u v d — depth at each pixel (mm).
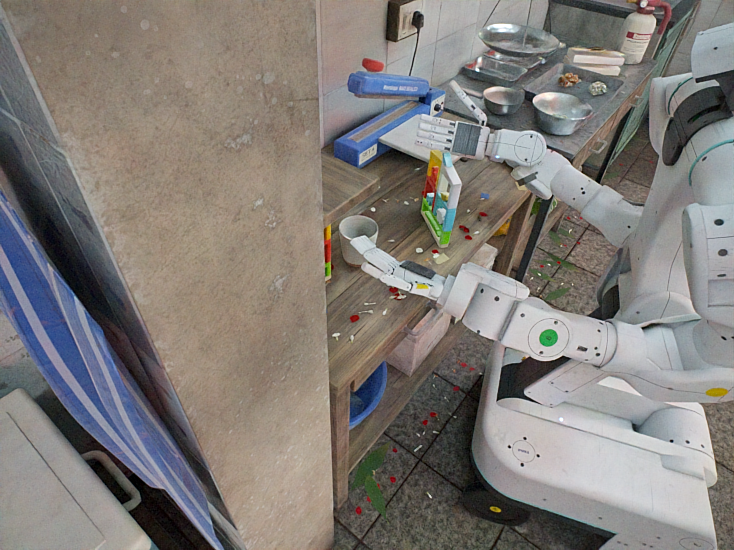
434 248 1138
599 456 1147
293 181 458
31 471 758
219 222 405
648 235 853
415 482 1458
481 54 2043
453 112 1713
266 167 420
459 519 1384
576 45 2245
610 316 1021
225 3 316
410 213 1233
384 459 1508
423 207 1214
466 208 1256
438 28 1677
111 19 265
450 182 1026
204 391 499
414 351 1484
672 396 776
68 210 342
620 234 1038
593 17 2299
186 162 350
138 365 503
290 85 397
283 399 655
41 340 428
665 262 862
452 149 1155
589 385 1142
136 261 354
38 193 374
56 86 259
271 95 386
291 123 419
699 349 752
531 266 2173
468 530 1363
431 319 1083
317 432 817
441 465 1499
